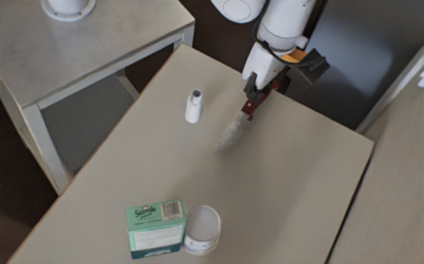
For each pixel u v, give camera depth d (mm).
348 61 1629
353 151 997
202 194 913
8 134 1858
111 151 937
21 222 1693
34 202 1734
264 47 801
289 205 921
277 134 998
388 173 808
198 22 2253
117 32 1060
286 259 867
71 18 1053
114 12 1088
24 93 956
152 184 912
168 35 1082
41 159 1600
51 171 1231
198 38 2204
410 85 1023
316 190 943
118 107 1601
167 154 947
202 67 1064
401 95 1061
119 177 912
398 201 670
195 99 917
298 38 792
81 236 848
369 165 996
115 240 851
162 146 955
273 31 777
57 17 1051
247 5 690
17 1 1073
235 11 702
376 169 913
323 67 824
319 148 992
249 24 2281
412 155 724
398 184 715
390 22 1420
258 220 899
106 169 917
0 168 1785
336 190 948
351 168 976
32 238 837
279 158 970
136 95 1752
